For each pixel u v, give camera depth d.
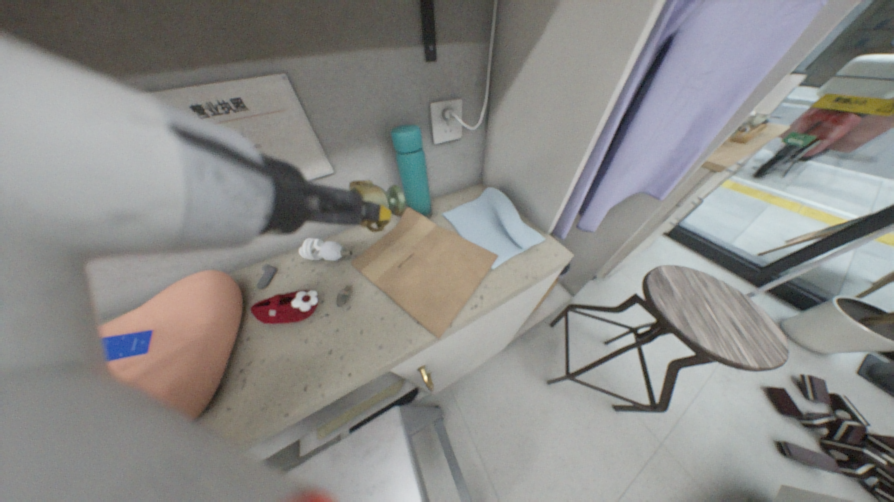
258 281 0.404
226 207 0.094
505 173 0.512
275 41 0.253
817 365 0.949
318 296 0.373
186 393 0.235
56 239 0.057
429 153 0.482
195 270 0.387
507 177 0.511
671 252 1.517
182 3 0.203
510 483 0.755
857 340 0.849
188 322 0.316
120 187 0.063
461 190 0.607
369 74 0.326
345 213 0.164
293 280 0.402
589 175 0.374
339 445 0.240
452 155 0.517
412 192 0.442
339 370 0.285
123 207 0.065
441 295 0.359
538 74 0.329
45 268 0.057
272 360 0.296
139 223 0.071
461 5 0.322
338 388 0.269
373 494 0.211
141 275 0.345
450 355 0.468
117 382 0.062
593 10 0.234
